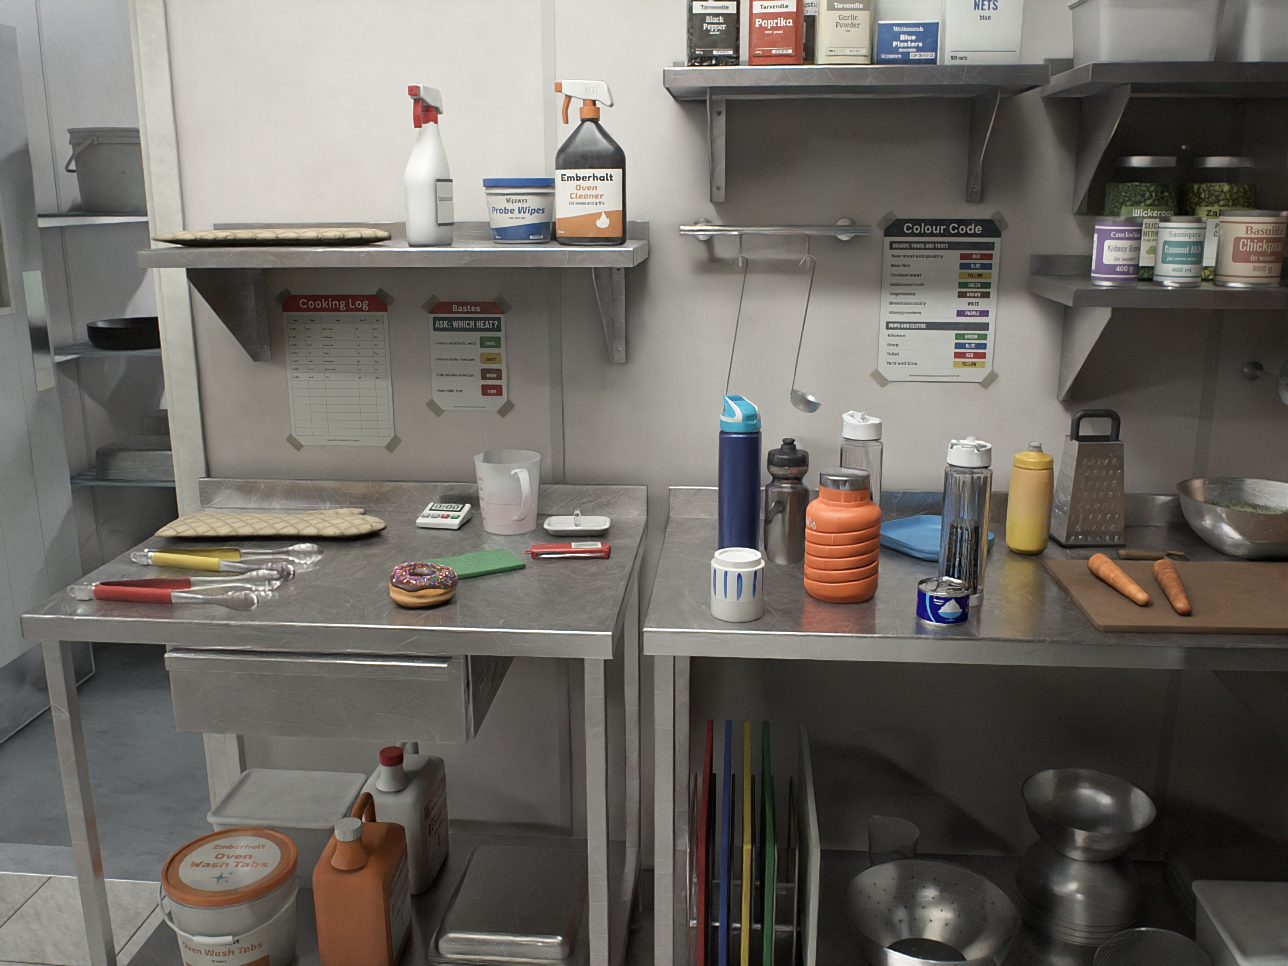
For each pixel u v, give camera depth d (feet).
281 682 5.619
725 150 6.832
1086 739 7.541
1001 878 7.354
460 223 7.067
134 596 5.722
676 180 6.899
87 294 12.514
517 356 7.248
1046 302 6.882
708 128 6.253
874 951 6.176
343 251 6.189
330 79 6.930
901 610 5.626
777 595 5.845
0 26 10.325
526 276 7.119
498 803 8.040
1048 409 7.037
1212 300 5.851
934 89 6.360
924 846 7.834
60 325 12.021
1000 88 6.281
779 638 5.364
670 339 7.137
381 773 7.115
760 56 5.973
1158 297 5.872
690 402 7.223
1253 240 5.848
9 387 10.608
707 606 5.696
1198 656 5.208
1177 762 7.526
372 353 7.321
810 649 5.363
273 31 6.889
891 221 6.839
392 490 7.380
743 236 6.945
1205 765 7.514
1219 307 5.857
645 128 6.841
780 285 6.997
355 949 6.339
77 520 12.406
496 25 6.770
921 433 7.143
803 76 5.886
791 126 6.765
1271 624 5.295
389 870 6.356
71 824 5.966
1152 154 6.623
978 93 6.612
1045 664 5.281
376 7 6.803
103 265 12.819
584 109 6.165
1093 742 7.542
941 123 6.686
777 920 6.952
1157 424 7.000
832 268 6.945
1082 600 5.630
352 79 6.918
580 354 7.210
